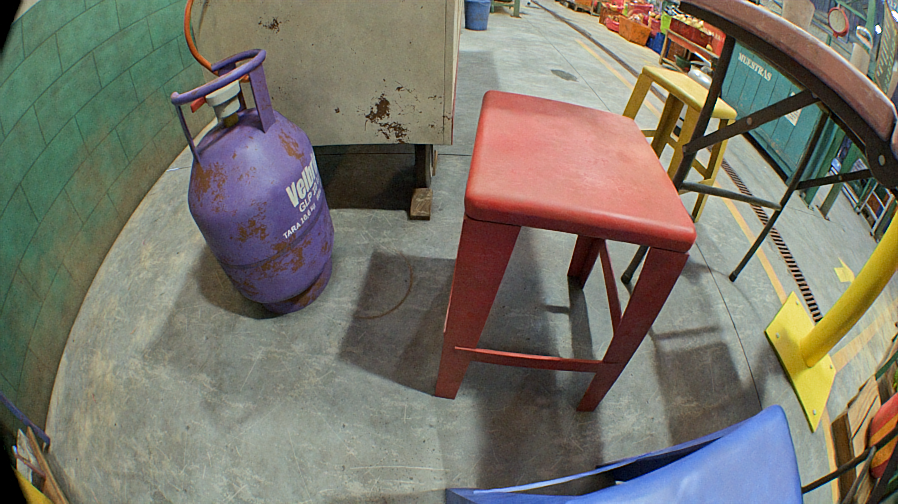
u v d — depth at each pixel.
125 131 0.778
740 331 0.687
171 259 0.762
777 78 1.322
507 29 2.994
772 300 0.759
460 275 0.366
